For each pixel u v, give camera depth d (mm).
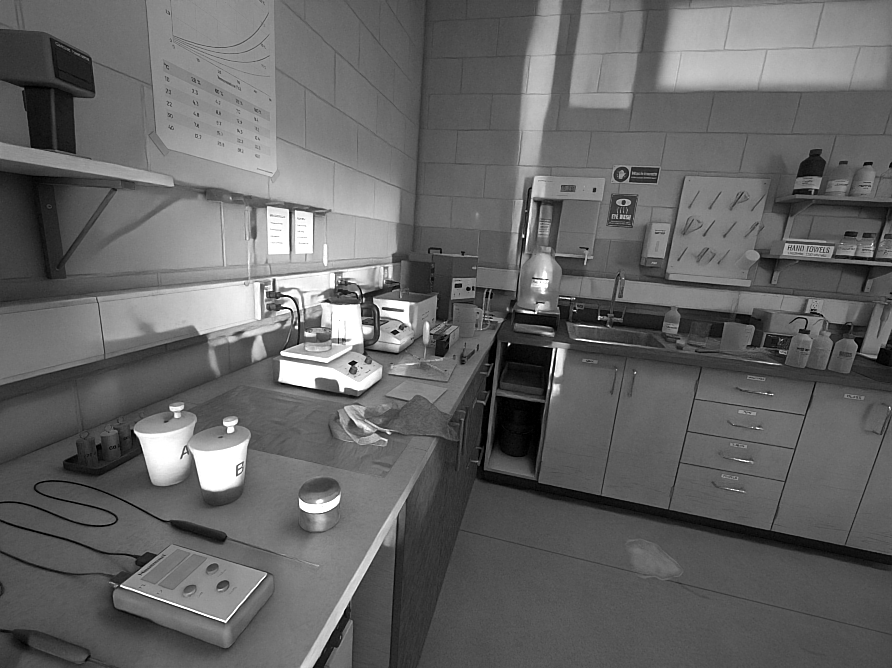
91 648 411
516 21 2292
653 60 2170
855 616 1569
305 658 417
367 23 1741
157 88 881
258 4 1130
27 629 416
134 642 420
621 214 2359
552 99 2328
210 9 984
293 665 410
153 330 892
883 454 1706
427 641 1344
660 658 1347
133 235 872
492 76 2381
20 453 723
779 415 1773
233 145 1106
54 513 587
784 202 2141
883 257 1987
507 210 2516
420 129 2545
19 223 681
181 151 956
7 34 542
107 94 788
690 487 1933
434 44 2423
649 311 2434
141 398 938
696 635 1439
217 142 1053
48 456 725
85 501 619
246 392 1065
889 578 1778
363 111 1806
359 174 1844
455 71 2425
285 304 1347
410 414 966
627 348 1893
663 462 1940
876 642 1466
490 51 2356
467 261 2174
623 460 1987
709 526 2027
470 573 1633
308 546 565
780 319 2025
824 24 1969
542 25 2264
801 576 1751
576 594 1572
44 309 690
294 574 517
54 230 715
